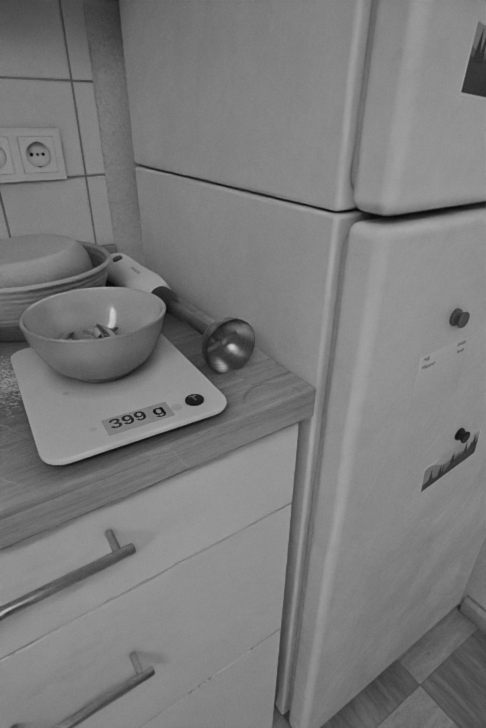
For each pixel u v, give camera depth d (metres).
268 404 0.454
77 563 0.420
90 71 0.769
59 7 0.710
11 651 0.419
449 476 0.758
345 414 0.525
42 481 0.356
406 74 0.357
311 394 0.482
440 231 0.459
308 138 0.458
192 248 0.733
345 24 0.388
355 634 0.819
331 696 0.891
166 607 0.527
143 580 0.484
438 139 0.400
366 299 0.453
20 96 0.729
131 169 0.879
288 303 0.559
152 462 0.393
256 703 0.796
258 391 0.475
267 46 0.472
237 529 0.543
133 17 0.692
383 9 0.356
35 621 0.420
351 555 0.665
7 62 0.702
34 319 0.455
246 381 0.492
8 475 0.362
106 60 0.780
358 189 0.424
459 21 0.357
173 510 0.465
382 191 0.403
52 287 0.510
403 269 0.449
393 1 0.347
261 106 0.504
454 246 0.483
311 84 0.436
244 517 0.541
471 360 0.622
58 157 0.786
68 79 0.756
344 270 0.470
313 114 0.444
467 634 1.157
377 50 0.369
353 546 0.656
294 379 0.497
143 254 0.965
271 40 0.465
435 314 0.519
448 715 1.000
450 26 0.354
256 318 0.629
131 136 0.854
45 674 0.458
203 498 0.484
